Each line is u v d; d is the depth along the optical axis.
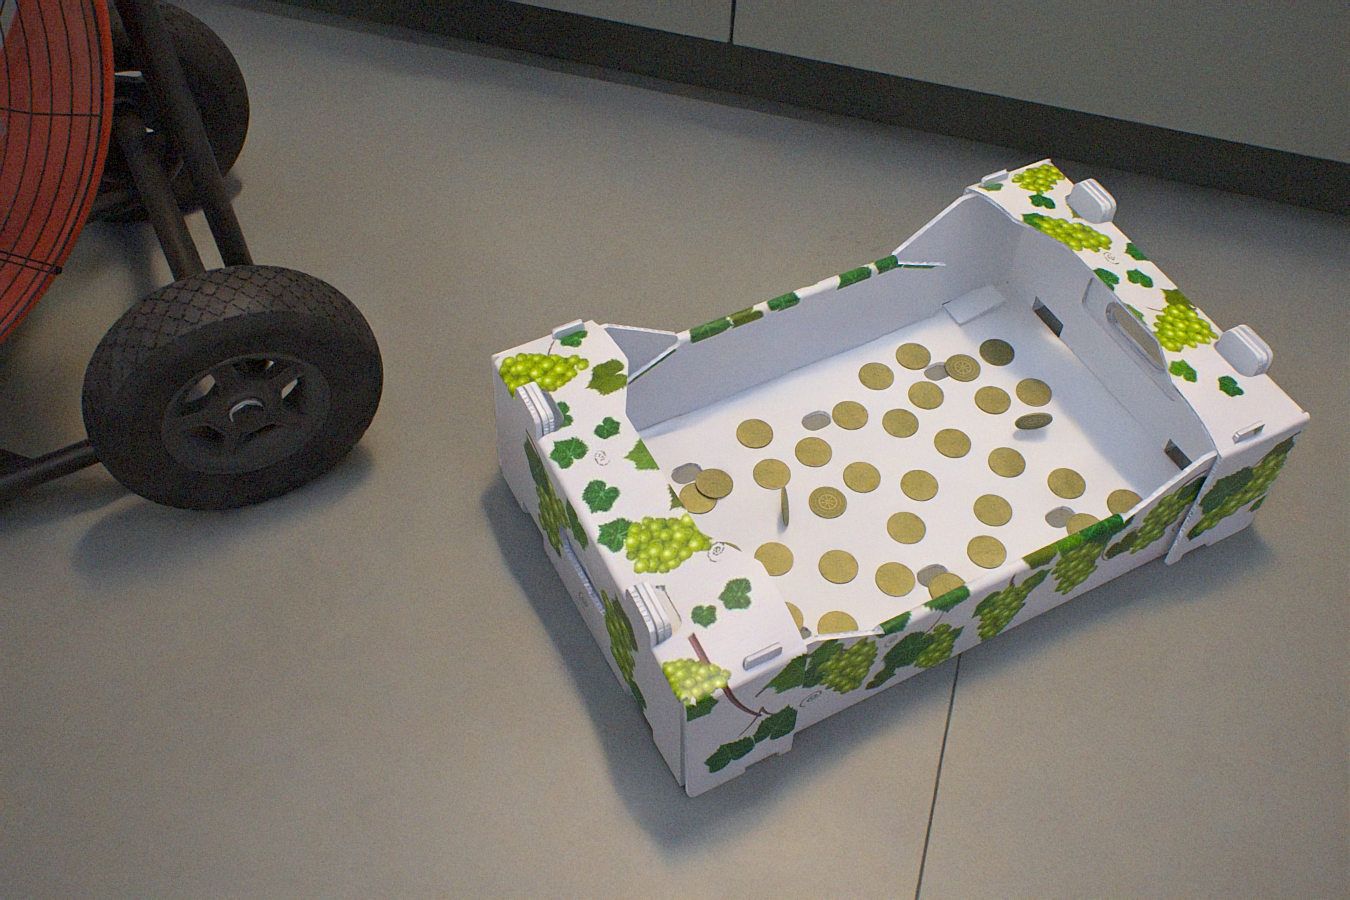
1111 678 1.001
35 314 1.188
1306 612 1.040
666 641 0.856
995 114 1.332
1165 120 1.218
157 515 1.064
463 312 1.204
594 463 0.932
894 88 1.341
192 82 1.174
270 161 1.317
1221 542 1.077
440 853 0.906
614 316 1.206
